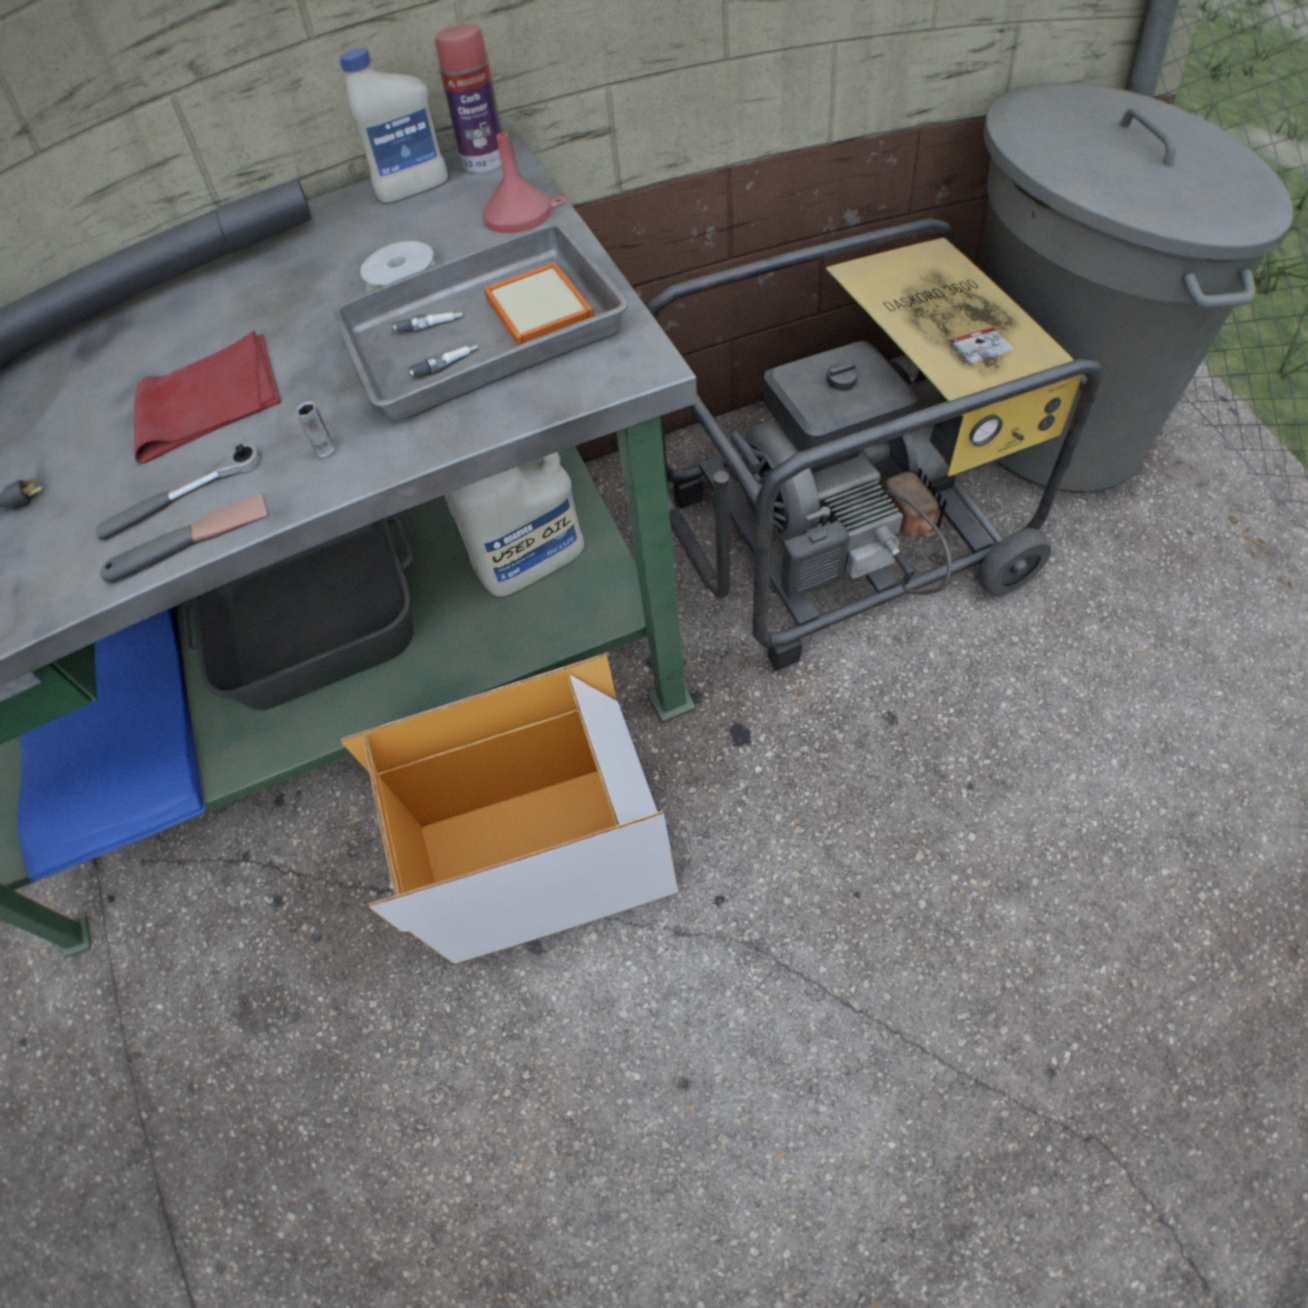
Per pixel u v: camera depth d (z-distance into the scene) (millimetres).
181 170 1051
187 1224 1133
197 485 866
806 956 1346
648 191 1422
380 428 897
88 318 1078
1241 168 1274
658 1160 1194
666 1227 1140
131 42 873
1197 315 1327
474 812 1491
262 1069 1275
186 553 828
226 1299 1070
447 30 1005
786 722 1559
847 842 1440
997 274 1516
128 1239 1111
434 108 1152
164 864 1467
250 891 1438
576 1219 1151
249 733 1375
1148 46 1443
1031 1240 1084
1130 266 1259
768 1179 1170
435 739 1263
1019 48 1417
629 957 1361
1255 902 1319
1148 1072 1197
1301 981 1237
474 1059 1284
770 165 1468
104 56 869
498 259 1009
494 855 1449
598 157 1331
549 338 896
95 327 1063
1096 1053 1224
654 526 1144
